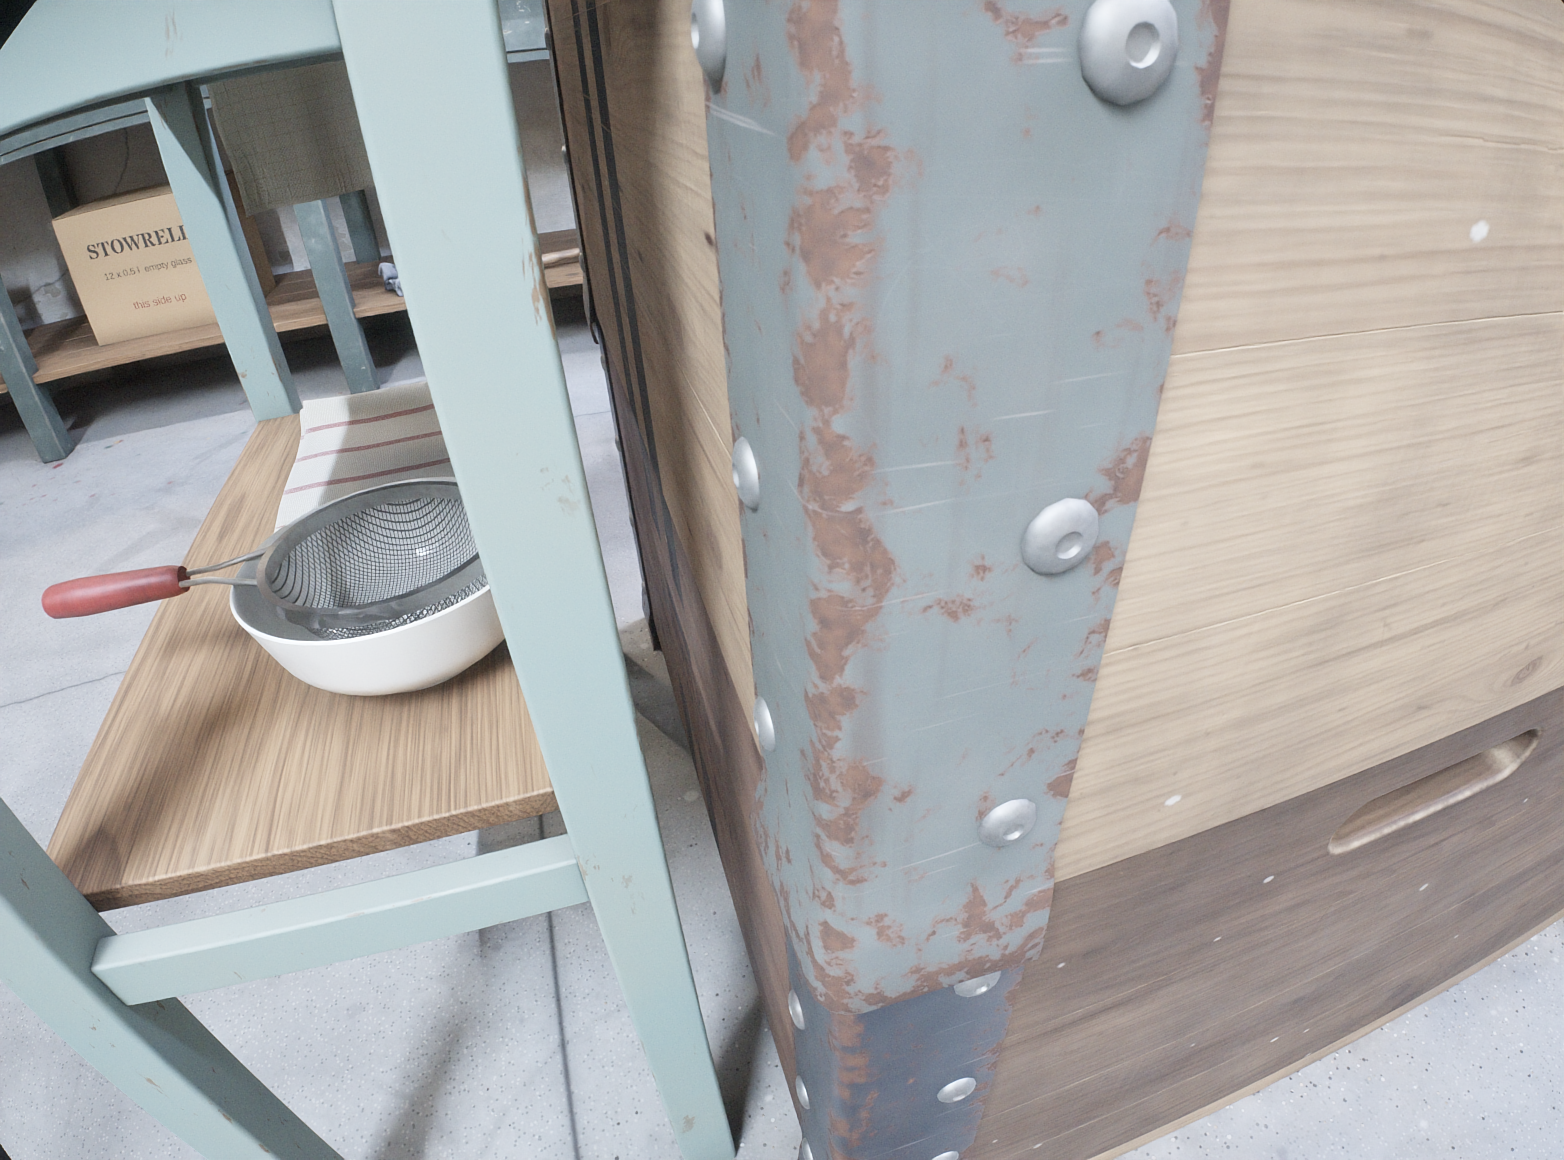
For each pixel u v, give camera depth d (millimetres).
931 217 136
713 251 221
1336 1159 559
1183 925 350
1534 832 475
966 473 168
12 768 930
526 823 861
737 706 407
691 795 884
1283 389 186
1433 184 166
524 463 247
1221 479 197
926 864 244
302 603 456
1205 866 322
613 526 1346
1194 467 192
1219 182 151
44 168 1739
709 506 328
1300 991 476
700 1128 543
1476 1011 637
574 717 308
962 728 213
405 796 376
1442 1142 554
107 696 1041
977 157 132
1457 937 551
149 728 416
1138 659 226
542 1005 697
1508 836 456
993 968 284
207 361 2182
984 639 197
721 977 716
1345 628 252
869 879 239
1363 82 147
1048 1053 390
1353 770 312
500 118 195
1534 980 650
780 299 156
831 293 140
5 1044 634
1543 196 178
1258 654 244
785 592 206
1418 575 249
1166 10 123
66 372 1624
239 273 682
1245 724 264
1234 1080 551
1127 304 156
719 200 188
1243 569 219
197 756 399
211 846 353
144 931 333
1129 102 133
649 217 325
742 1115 620
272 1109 439
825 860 237
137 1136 586
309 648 366
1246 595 225
